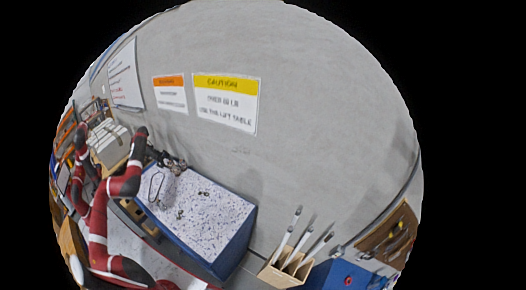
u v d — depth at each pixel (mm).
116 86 1080
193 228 827
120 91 1092
